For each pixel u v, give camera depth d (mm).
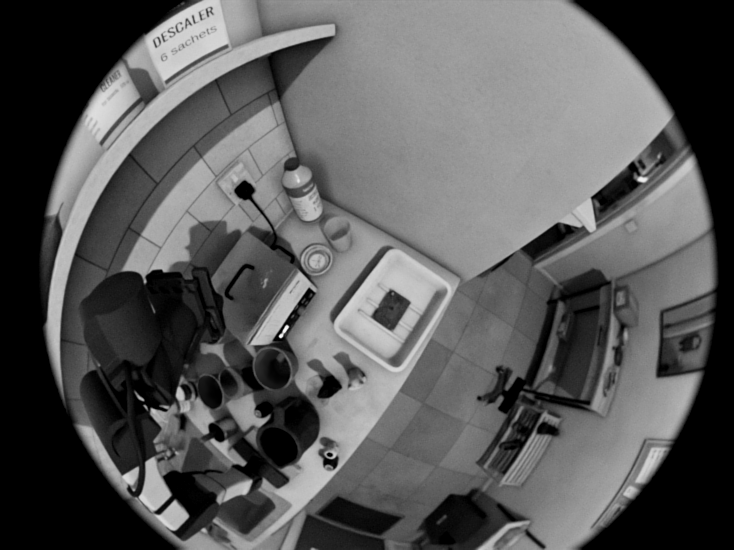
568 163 156
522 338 1430
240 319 329
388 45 145
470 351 1386
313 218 593
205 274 171
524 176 223
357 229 621
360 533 772
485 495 857
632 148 61
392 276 578
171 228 262
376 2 79
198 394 346
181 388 334
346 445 427
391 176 396
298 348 504
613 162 99
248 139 320
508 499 652
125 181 115
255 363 399
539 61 75
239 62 91
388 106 246
